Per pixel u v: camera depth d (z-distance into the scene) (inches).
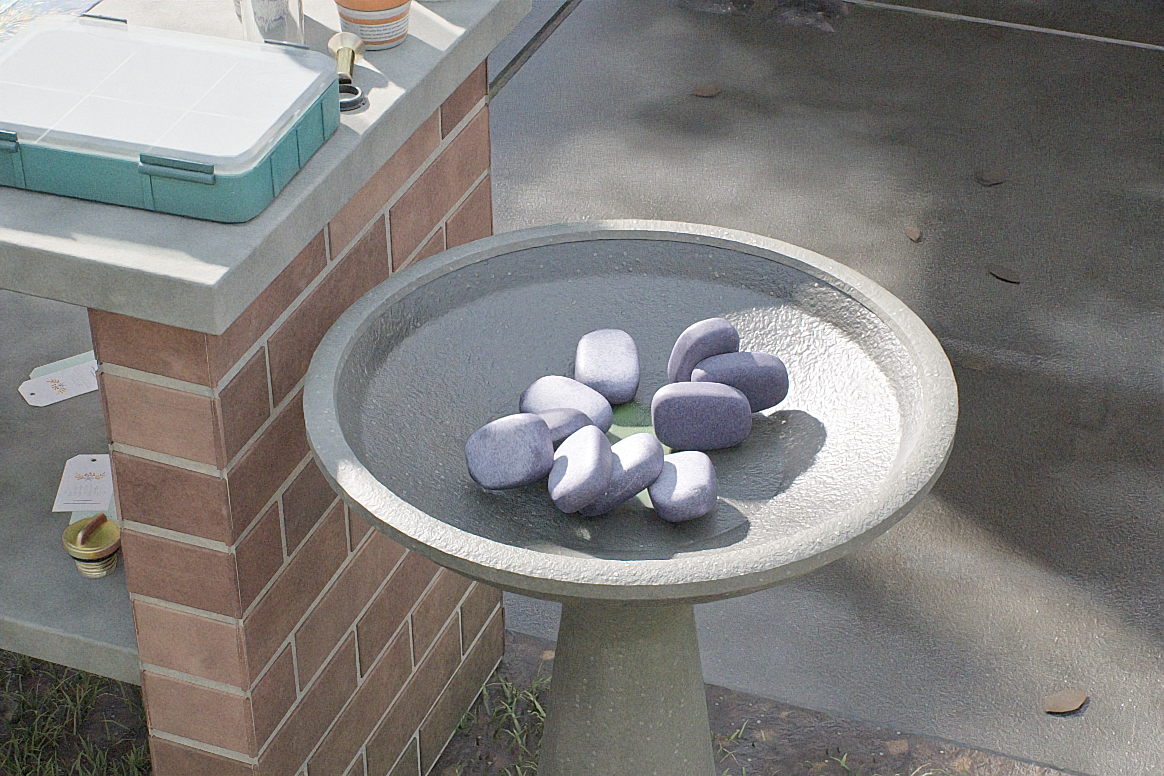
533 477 66.65
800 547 61.70
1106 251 129.35
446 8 81.30
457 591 93.66
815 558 61.79
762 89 145.79
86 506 85.31
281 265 69.83
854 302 72.65
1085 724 97.43
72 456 88.03
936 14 155.10
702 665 100.58
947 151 139.01
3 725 97.60
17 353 93.91
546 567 61.04
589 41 151.52
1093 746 96.32
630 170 137.15
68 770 94.53
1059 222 132.01
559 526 67.16
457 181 84.77
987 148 139.31
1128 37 151.85
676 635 72.03
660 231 75.54
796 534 62.22
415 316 72.96
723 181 136.03
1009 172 136.86
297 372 75.20
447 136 83.34
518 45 151.10
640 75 147.44
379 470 67.07
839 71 147.85
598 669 72.14
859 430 69.34
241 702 76.91
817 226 131.69
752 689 99.29
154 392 70.86
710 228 75.54
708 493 66.22
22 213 69.48
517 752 96.17
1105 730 97.12
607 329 73.48
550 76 147.34
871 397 70.31
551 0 156.80
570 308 74.94
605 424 70.06
